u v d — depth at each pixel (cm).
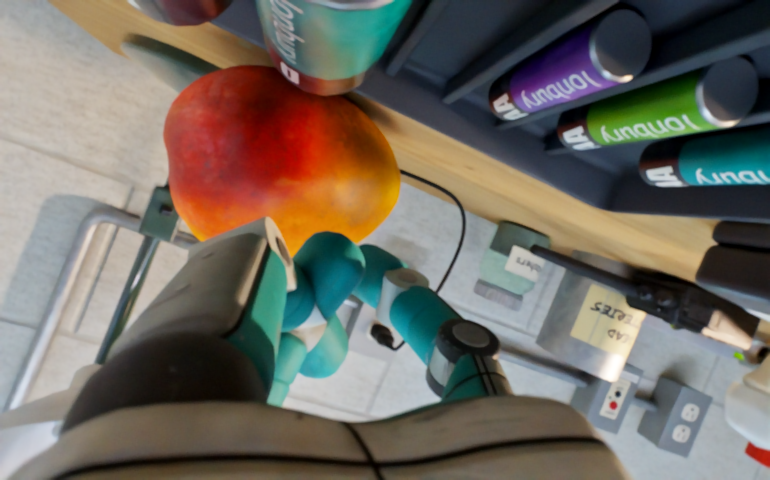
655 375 74.2
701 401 71.3
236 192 19.4
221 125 19.0
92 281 51.1
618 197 17.4
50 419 28.8
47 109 47.9
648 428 72.7
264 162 19.2
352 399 61.1
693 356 75.7
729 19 7.5
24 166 48.1
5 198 48.0
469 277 63.1
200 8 10.5
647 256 36.8
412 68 15.7
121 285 51.9
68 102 48.3
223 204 19.7
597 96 10.7
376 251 15.2
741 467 81.7
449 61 14.3
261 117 19.3
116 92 49.3
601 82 8.8
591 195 17.8
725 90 8.6
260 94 19.9
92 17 33.1
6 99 47.0
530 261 48.5
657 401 73.0
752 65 8.9
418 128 25.9
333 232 12.2
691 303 39.7
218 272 6.2
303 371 12.8
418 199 59.7
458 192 45.4
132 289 40.0
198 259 7.3
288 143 19.5
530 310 66.4
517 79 11.2
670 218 22.9
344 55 8.6
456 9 11.1
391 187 25.3
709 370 77.0
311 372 12.8
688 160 11.7
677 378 75.4
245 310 5.4
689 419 71.0
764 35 6.9
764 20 6.9
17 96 47.1
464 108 16.3
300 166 19.8
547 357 68.3
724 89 8.6
